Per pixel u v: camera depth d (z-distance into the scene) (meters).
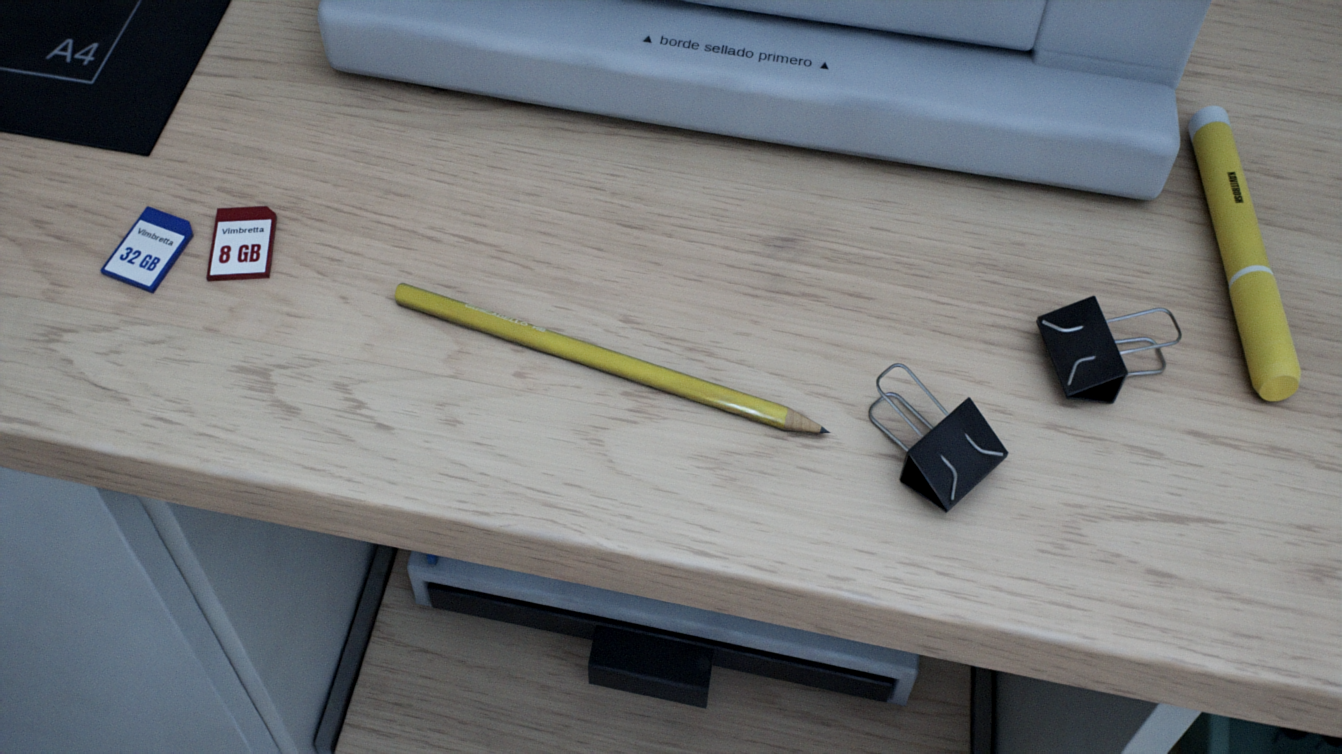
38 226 0.477
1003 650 0.400
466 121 0.511
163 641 0.601
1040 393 0.439
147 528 0.544
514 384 0.440
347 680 0.781
